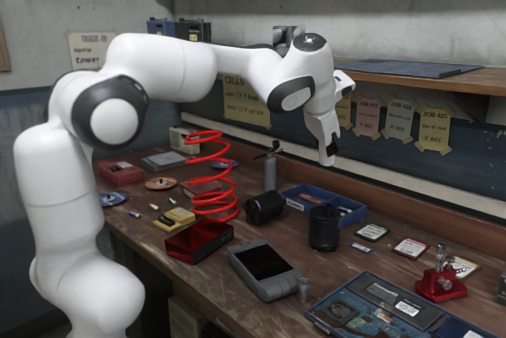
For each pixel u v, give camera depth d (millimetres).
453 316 933
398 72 1017
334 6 1392
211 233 1215
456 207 1249
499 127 1116
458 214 1224
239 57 923
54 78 1789
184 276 1104
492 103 1115
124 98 641
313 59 873
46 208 678
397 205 1363
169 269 1141
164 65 713
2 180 1753
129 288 734
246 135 1843
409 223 1347
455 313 968
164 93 742
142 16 1977
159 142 2191
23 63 1704
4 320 1897
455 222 1237
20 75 1706
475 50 1115
